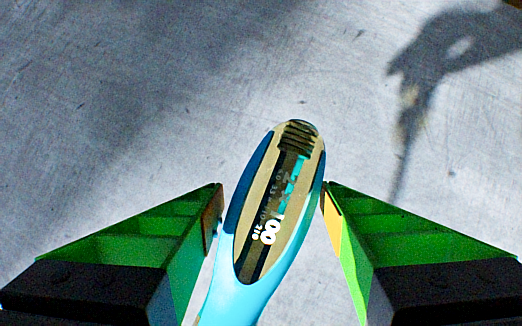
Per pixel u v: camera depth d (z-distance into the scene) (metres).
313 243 0.214
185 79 0.241
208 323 0.095
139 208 0.224
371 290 0.057
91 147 0.234
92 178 0.229
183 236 0.073
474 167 0.218
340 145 0.226
